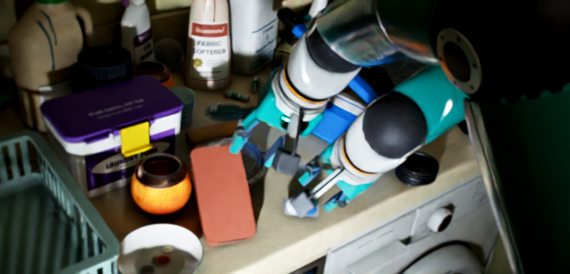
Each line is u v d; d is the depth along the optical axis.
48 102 0.894
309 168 0.804
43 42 0.952
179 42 1.327
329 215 0.928
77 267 0.663
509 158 0.324
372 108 0.623
